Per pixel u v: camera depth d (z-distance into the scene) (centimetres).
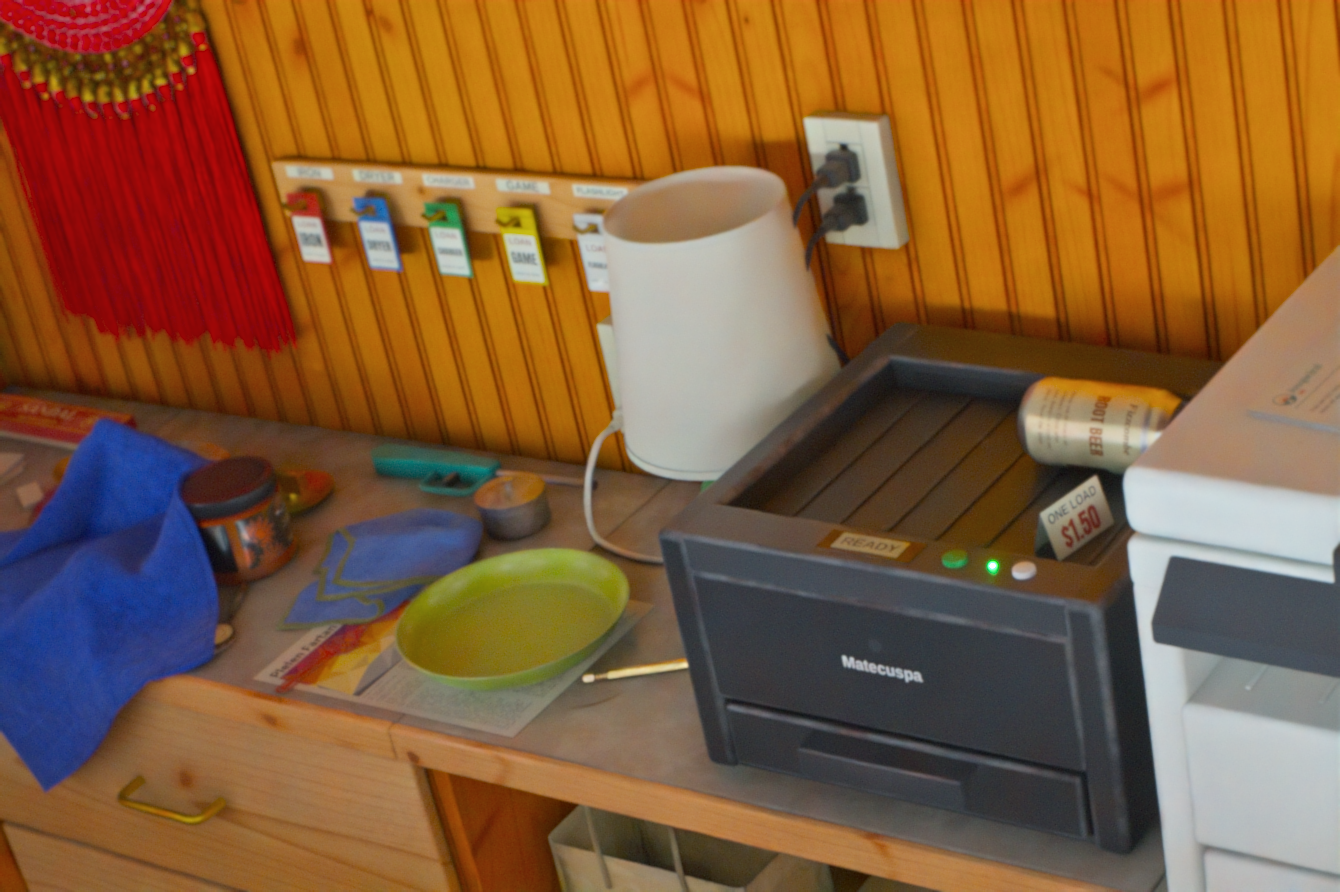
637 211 220.6
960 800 196.6
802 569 195.5
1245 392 173.6
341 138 251.1
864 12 211.1
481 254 250.6
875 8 210.6
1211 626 167.2
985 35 206.4
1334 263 186.9
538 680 227.9
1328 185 198.1
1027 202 214.1
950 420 213.5
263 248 266.5
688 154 230.0
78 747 255.0
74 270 281.9
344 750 235.8
